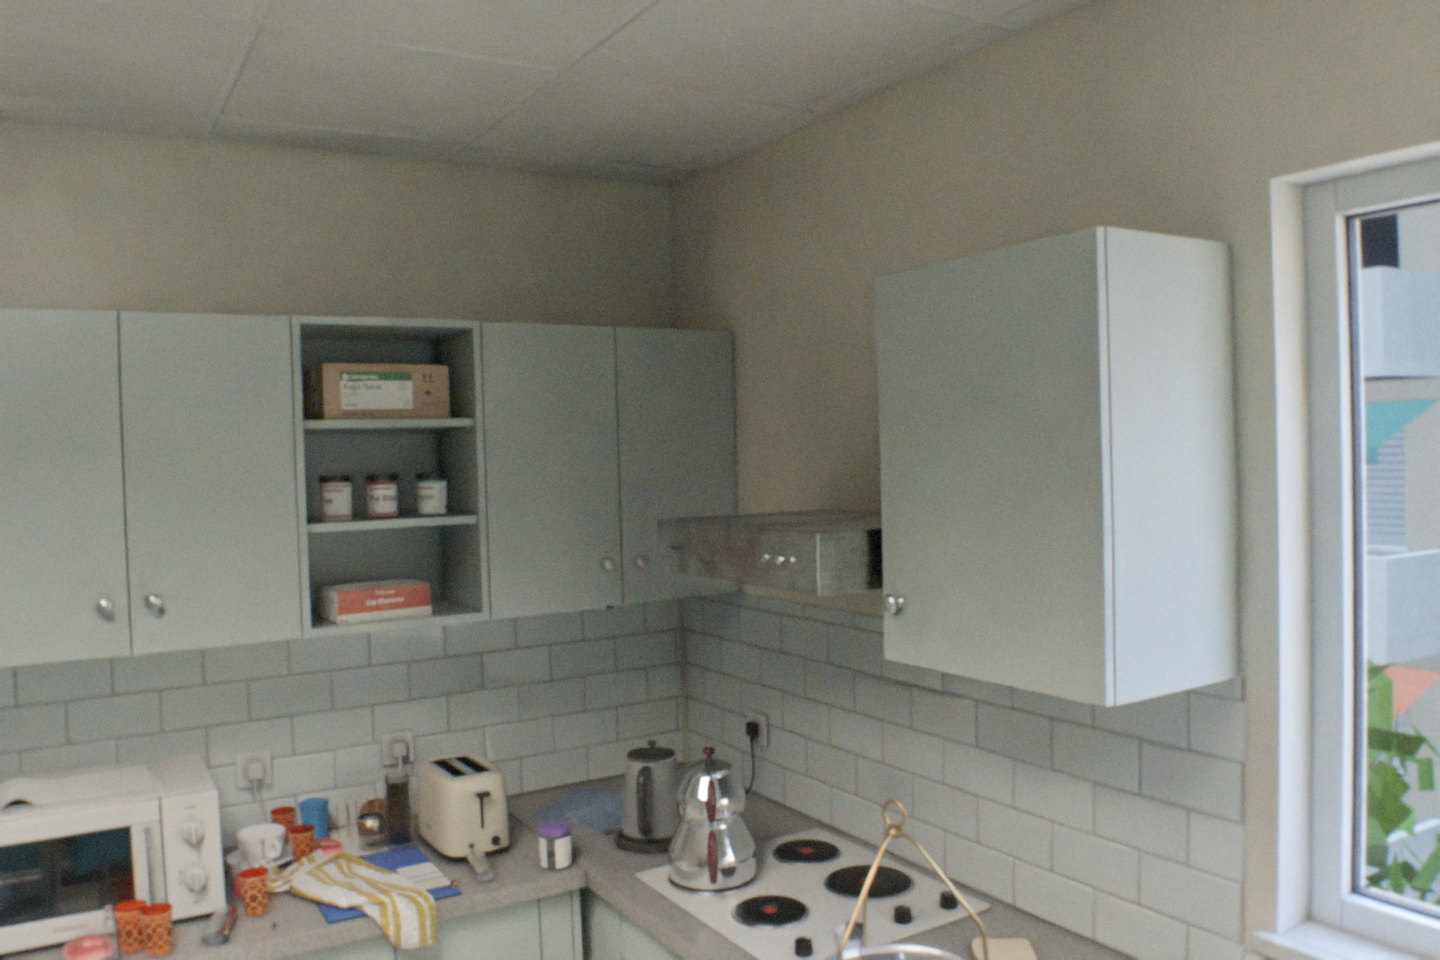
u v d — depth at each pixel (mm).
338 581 2758
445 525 2870
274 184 2701
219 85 2246
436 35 2033
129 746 2530
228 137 2612
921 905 2205
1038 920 2124
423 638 2901
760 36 2095
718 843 2309
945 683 2343
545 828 2471
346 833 2733
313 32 1994
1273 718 1706
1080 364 1602
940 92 2295
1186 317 1675
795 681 2819
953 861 2338
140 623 2253
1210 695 1799
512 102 2457
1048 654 1673
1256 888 1736
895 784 2495
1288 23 1636
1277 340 1685
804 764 2799
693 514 2951
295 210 2728
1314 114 1610
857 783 2614
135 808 2147
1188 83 1791
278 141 2665
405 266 2876
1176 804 1860
